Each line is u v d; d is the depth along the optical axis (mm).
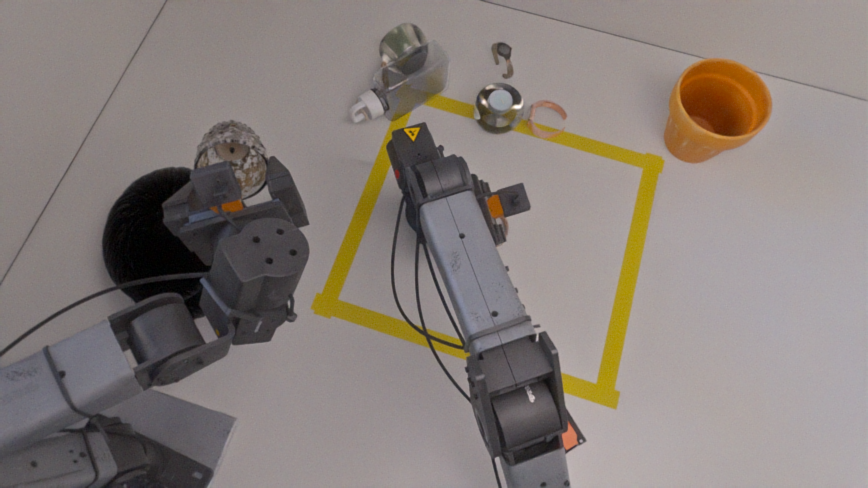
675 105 938
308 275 961
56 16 904
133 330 530
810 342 935
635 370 917
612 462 871
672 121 979
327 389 901
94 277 955
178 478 834
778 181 1029
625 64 1106
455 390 903
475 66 1100
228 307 525
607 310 948
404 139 749
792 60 1057
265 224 540
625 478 864
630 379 912
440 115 1064
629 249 983
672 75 1099
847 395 908
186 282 830
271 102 1068
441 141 1046
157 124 1050
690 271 972
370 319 938
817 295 961
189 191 646
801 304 955
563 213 1003
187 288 836
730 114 1010
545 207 1006
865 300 959
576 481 862
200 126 1050
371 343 925
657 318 945
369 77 1089
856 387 912
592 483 861
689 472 868
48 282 951
